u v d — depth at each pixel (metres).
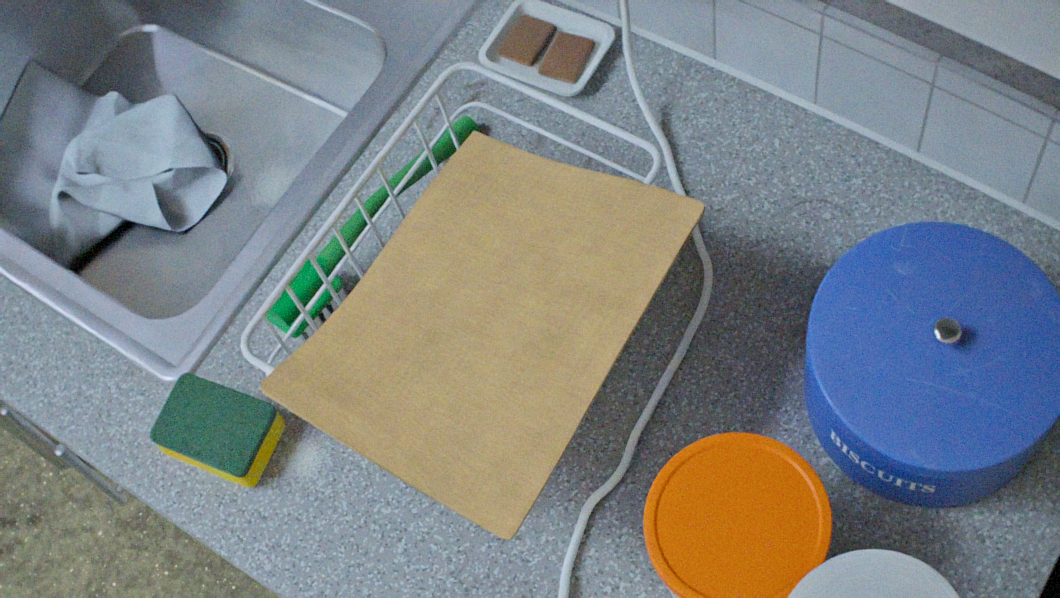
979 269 0.921
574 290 0.913
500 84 1.153
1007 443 0.868
